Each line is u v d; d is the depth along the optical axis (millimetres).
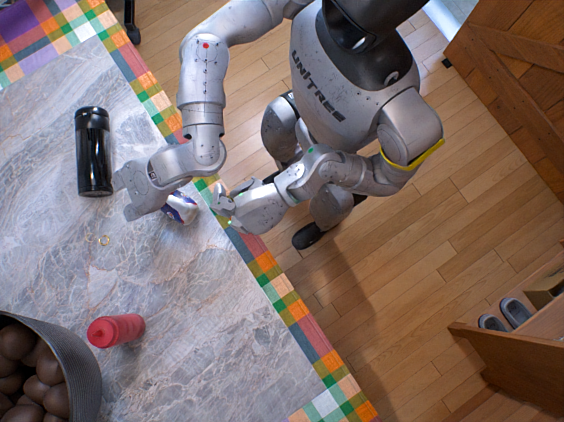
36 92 994
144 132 982
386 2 473
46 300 918
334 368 906
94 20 1026
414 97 646
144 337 909
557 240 1752
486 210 1768
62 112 987
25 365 892
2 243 936
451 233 1751
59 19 1025
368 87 643
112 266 932
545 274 1548
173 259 936
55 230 943
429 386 1653
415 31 1893
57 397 741
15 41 1015
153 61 1852
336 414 891
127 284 926
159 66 1849
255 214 776
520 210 1770
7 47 1012
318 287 1708
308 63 691
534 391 1282
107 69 1005
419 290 1712
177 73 1844
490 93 1751
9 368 777
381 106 647
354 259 1728
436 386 1654
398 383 1653
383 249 1736
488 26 1552
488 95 1768
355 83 647
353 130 710
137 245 940
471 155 1805
